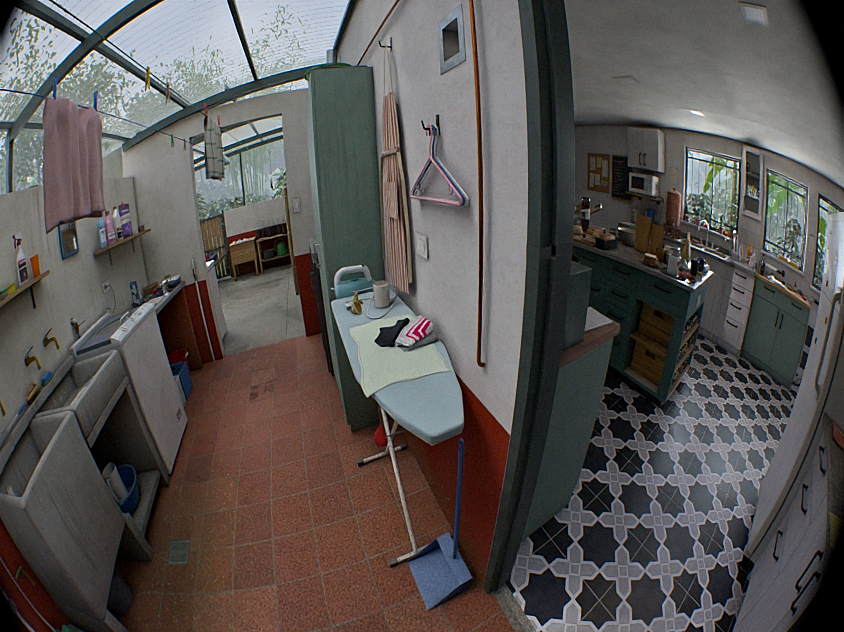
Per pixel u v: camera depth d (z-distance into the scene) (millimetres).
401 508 1542
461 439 954
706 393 1755
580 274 905
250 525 1389
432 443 760
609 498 1341
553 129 540
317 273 2416
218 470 1709
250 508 1489
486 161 736
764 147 1263
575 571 1059
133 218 2126
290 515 1484
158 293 2199
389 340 1144
